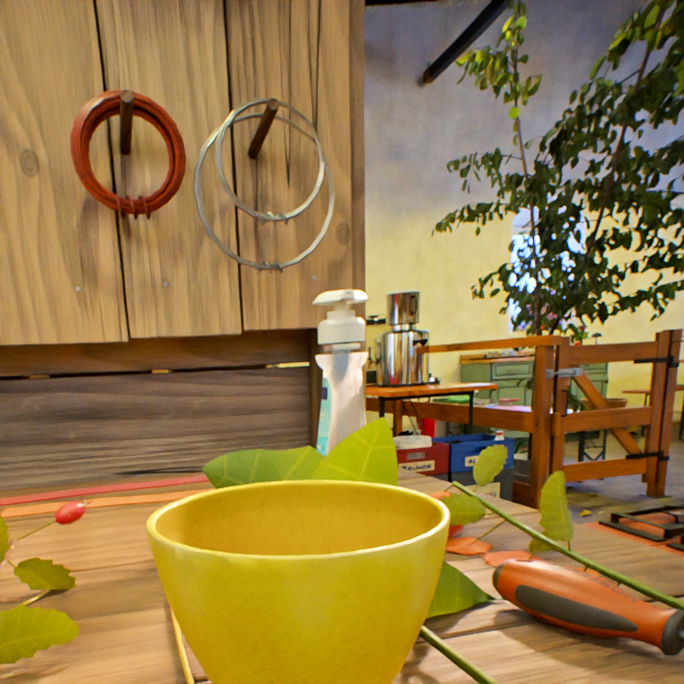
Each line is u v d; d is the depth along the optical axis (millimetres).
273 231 675
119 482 641
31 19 581
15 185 602
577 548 355
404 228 5530
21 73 586
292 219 677
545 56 5562
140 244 643
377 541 229
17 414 714
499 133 5586
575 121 2997
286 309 695
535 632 253
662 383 3451
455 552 359
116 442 749
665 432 3526
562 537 303
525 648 240
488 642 246
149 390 747
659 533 1833
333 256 697
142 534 432
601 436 6134
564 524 303
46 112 597
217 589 159
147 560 374
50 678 236
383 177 5389
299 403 800
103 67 609
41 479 736
